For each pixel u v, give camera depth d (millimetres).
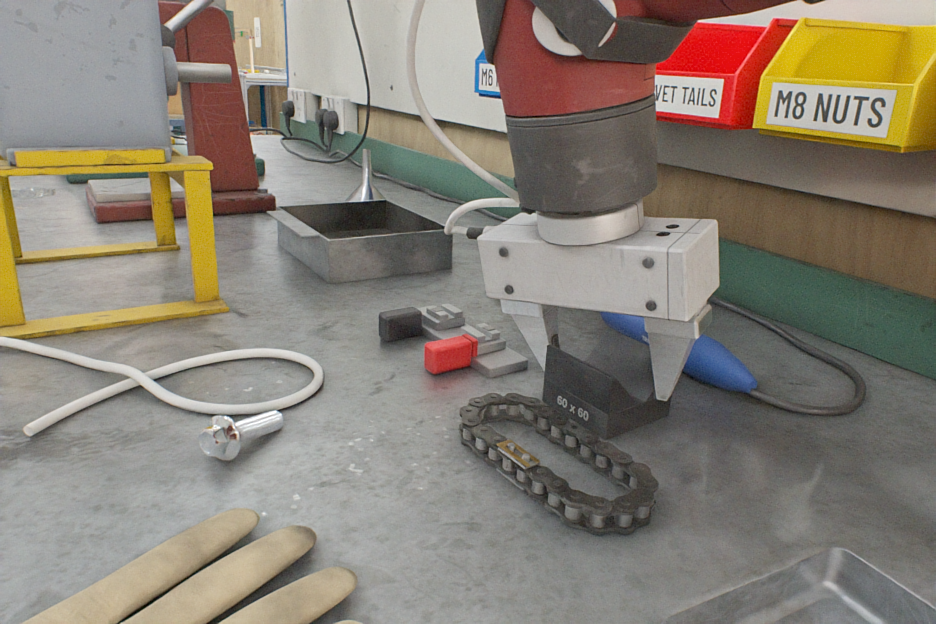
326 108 1519
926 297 540
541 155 363
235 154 953
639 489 349
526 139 366
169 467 373
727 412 468
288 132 1731
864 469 409
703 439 432
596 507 333
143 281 660
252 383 471
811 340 606
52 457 376
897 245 578
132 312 569
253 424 393
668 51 334
